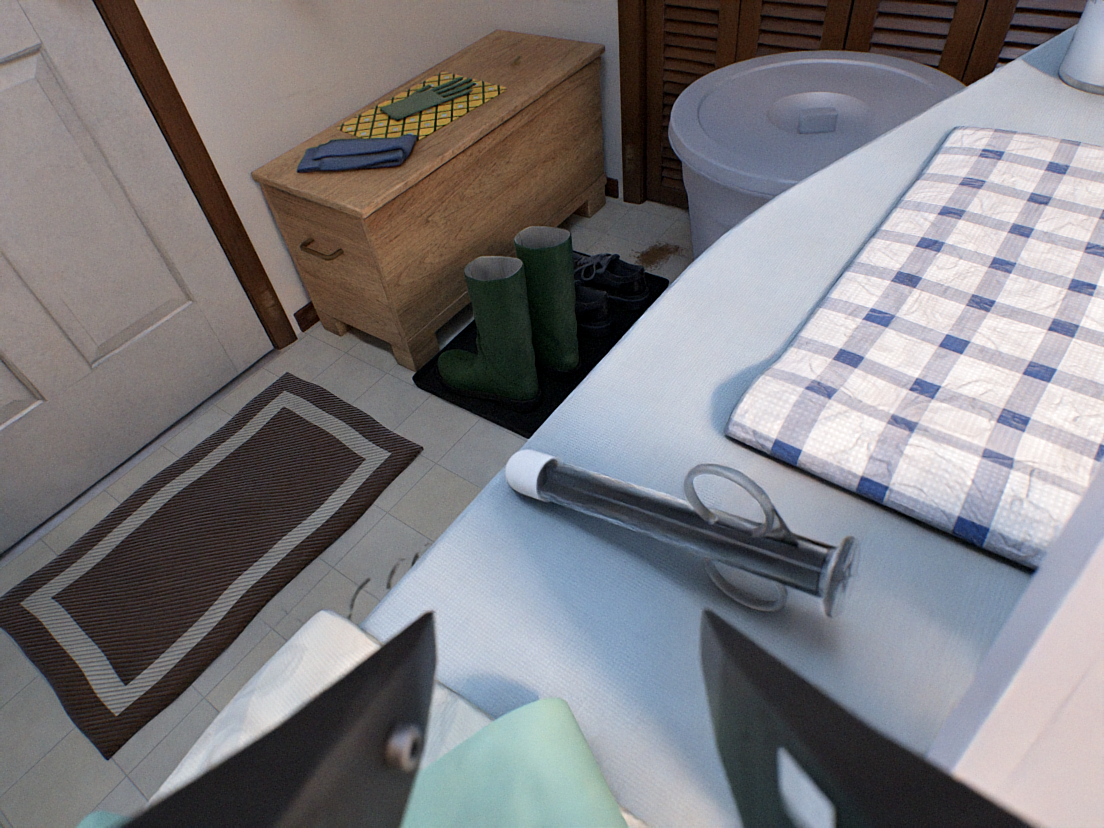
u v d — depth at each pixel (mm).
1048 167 415
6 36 1157
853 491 281
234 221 1591
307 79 1622
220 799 72
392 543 1385
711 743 228
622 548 281
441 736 237
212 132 1491
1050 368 312
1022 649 125
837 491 287
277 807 71
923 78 1297
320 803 77
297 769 77
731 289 383
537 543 287
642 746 229
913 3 1413
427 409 1629
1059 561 120
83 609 1353
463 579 279
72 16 1219
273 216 1685
